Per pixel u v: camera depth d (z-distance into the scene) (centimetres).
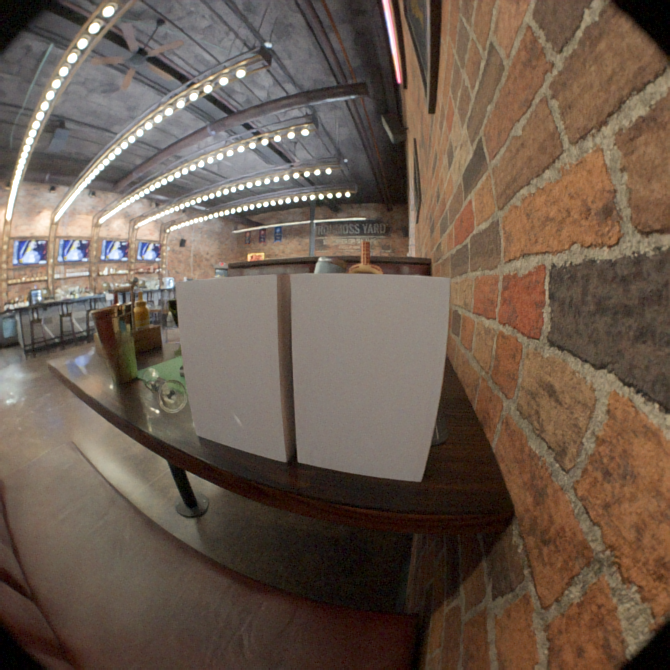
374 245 1312.6
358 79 333.0
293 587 56.3
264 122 495.9
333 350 21.7
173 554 30.2
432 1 13.6
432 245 114.7
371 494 20.4
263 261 144.9
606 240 7.8
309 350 22.4
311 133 569.4
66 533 21.1
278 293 21.8
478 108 22.7
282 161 690.5
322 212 1349.9
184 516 80.5
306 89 369.9
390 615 22.7
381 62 270.0
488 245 32.2
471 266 43.5
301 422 24.1
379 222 1278.9
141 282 832.0
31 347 283.1
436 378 19.5
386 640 17.6
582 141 6.8
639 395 5.4
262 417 24.6
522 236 20.2
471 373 41.4
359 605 49.2
